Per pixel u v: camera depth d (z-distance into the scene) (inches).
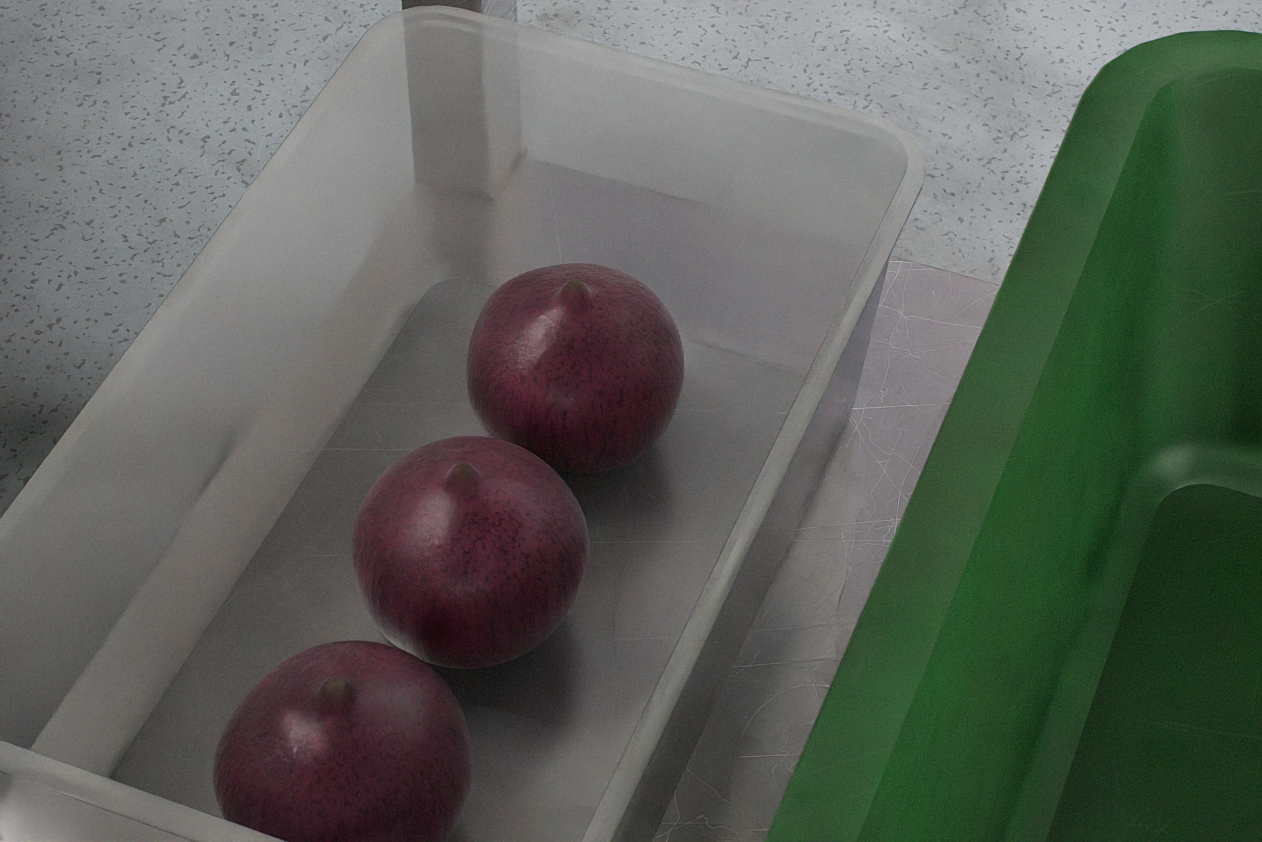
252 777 25.02
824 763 20.91
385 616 27.28
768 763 27.56
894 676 21.53
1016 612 24.90
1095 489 27.93
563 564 27.23
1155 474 30.12
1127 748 27.54
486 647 27.06
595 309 28.99
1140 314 28.51
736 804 27.19
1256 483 30.13
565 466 29.41
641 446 29.44
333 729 24.93
